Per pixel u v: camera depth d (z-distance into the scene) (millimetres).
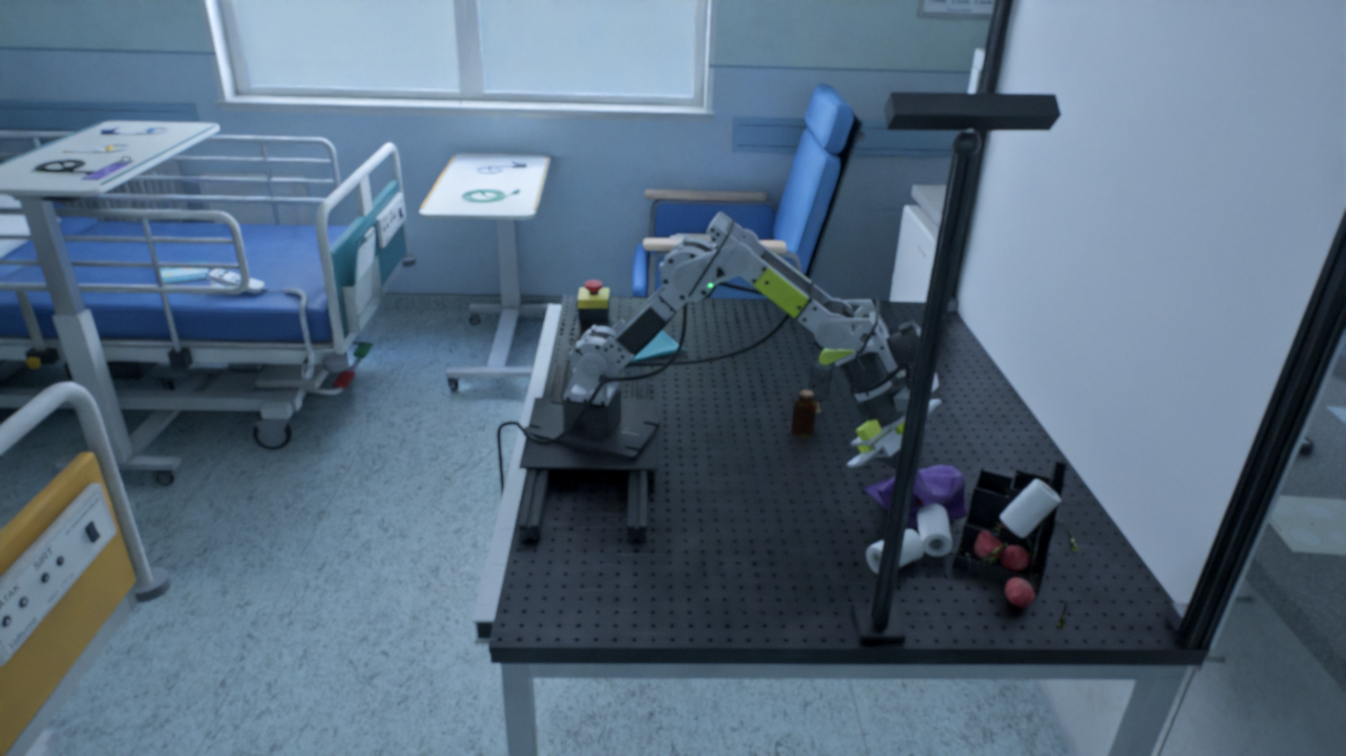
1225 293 1155
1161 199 1301
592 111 3713
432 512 2836
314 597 2481
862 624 1183
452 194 3241
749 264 1308
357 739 2071
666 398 1729
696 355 1896
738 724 2138
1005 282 1858
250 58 3753
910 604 1237
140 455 3074
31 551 1381
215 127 3094
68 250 3193
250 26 3693
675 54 3775
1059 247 1618
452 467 3061
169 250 3221
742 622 1197
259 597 2476
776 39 3620
